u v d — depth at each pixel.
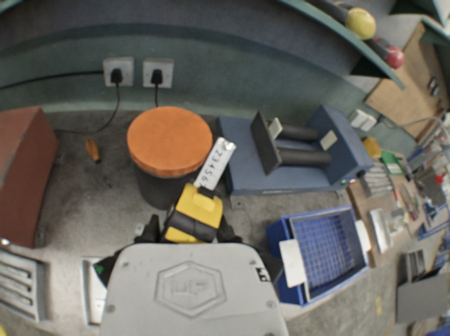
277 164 0.446
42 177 0.316
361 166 0.452
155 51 0.416
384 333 0.881
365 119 0.739
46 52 0.293
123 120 0.534
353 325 0.972
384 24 0.310
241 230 0.442
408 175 0.945
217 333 0.057
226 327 0.060
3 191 0.171
